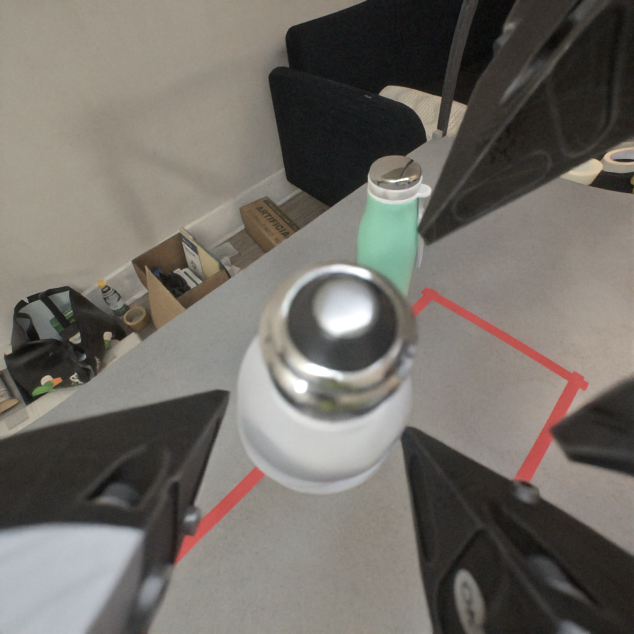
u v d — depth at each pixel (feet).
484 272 1.785
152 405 0.278
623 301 1.619
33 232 3.685
